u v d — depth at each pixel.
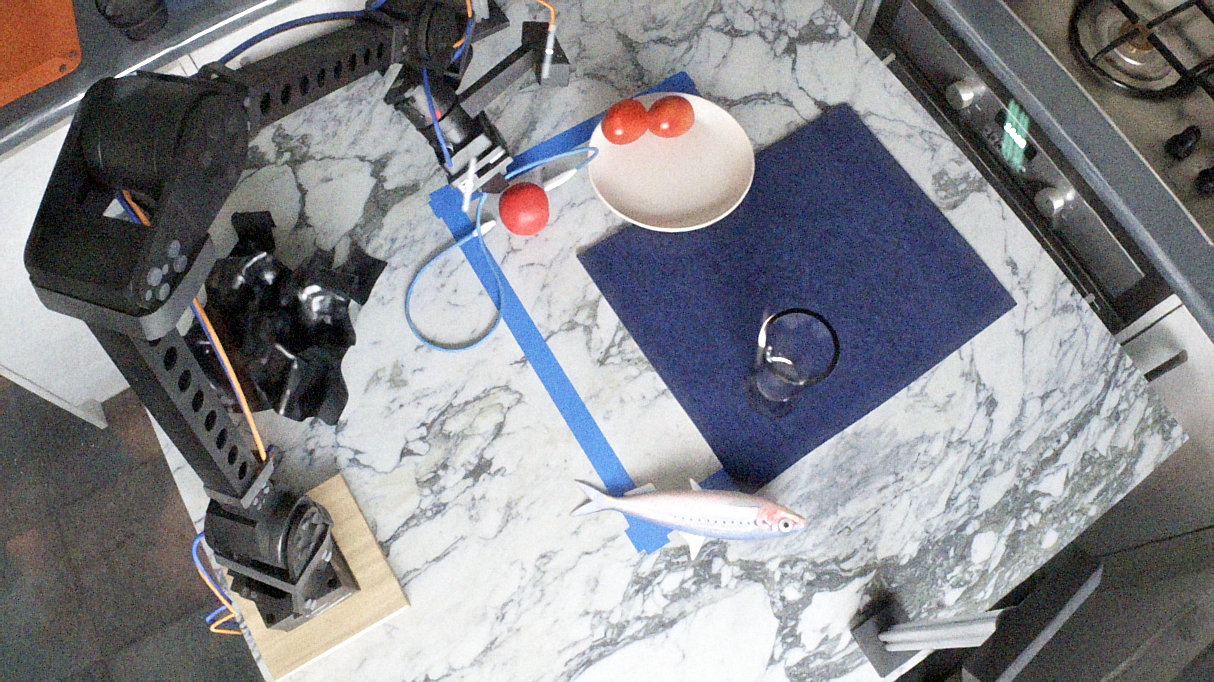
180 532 1.731
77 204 0.460
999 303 0.995
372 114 1.095
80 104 0.446
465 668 0.849
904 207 1.041
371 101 1.102
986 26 1.089
